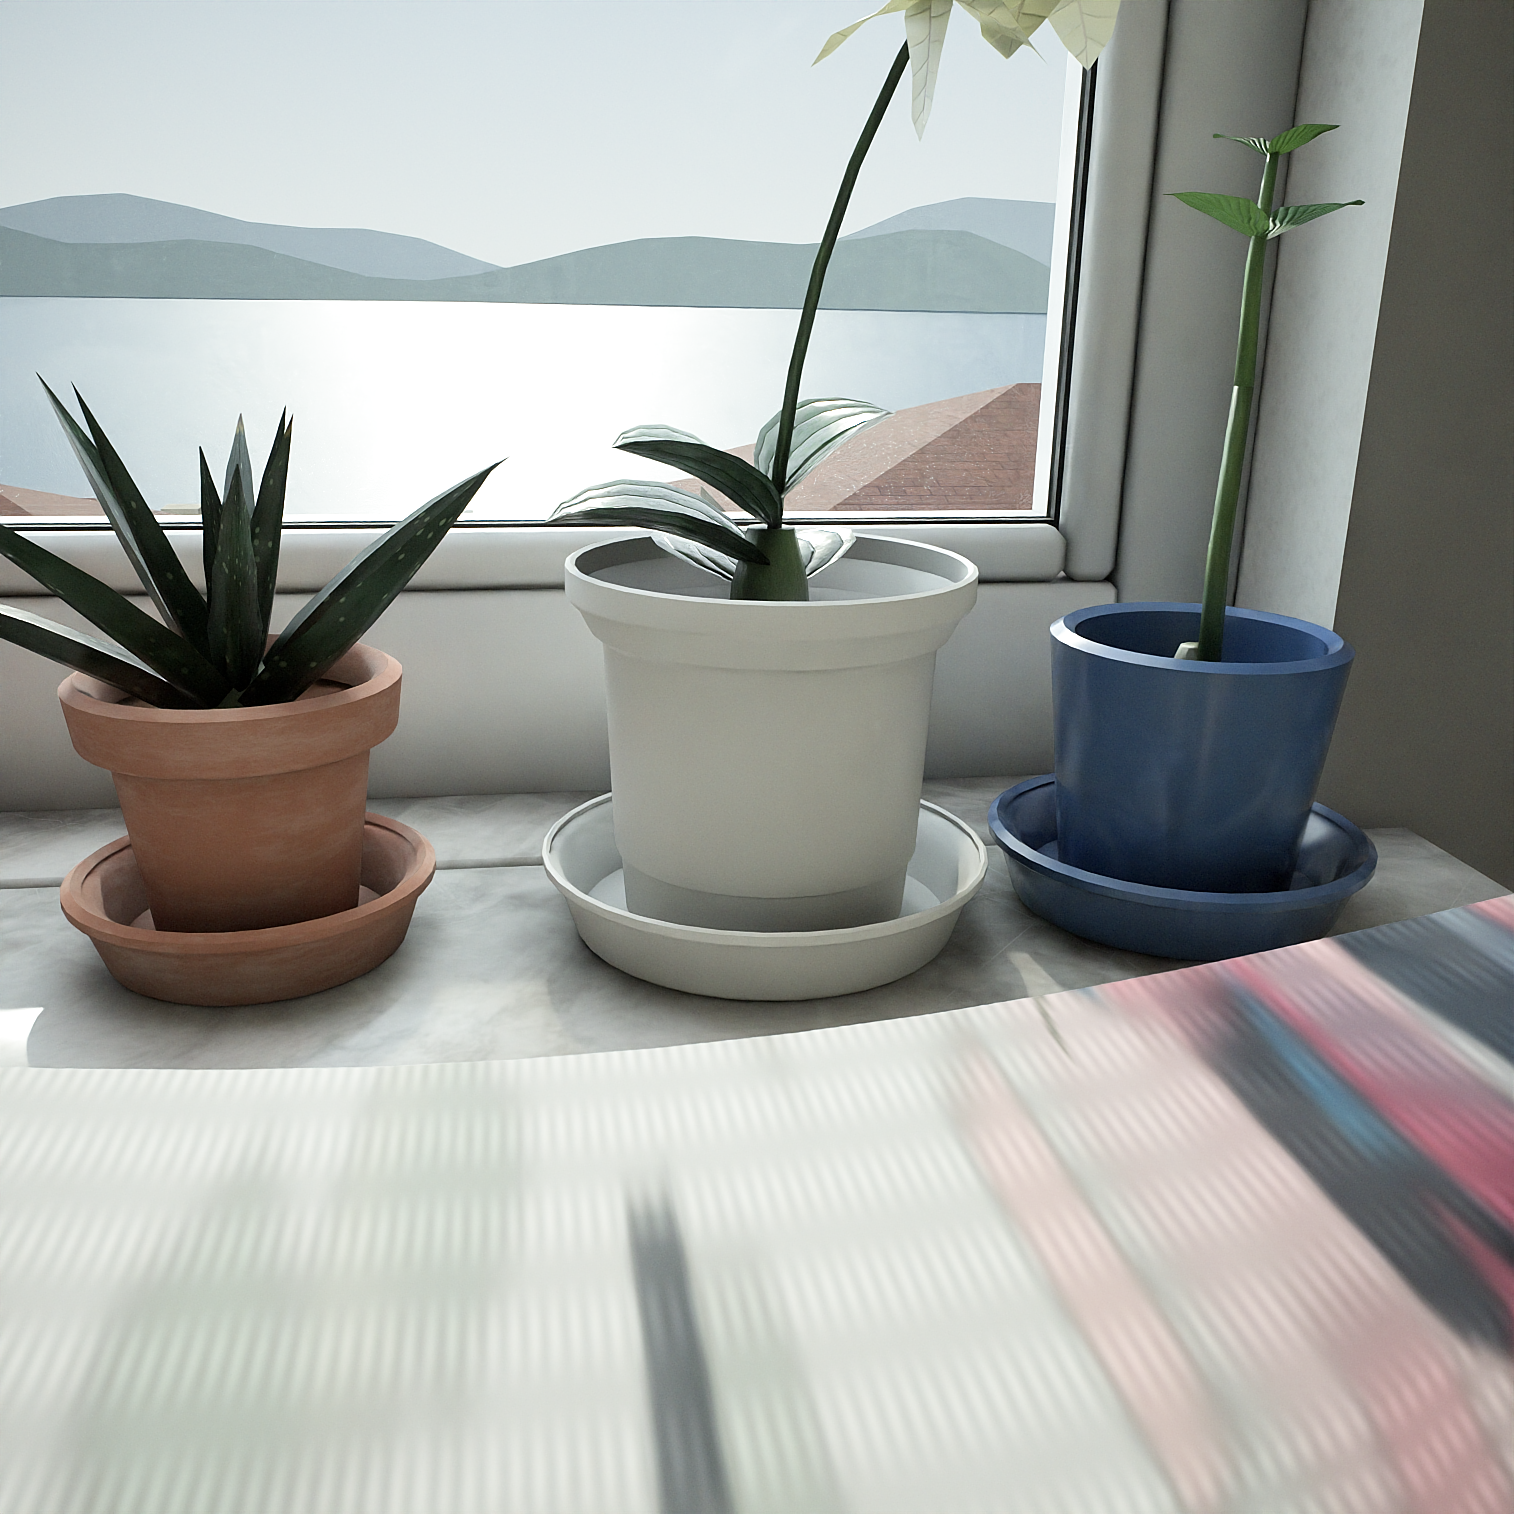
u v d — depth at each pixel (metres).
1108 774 0.406
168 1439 0.102
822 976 0.371
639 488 0.402
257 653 0.371
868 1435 0.104
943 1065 0.152
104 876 0.395
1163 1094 0.144
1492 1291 0.114
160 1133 0.139
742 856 0.373
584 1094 0.149
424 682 0.509
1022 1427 0.104
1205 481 0.532
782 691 0.357
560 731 0.522
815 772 0.366
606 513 0.366
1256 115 0.494
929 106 0.314
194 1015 0.363
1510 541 0.487
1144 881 0.411
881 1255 0.123
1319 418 0.490
